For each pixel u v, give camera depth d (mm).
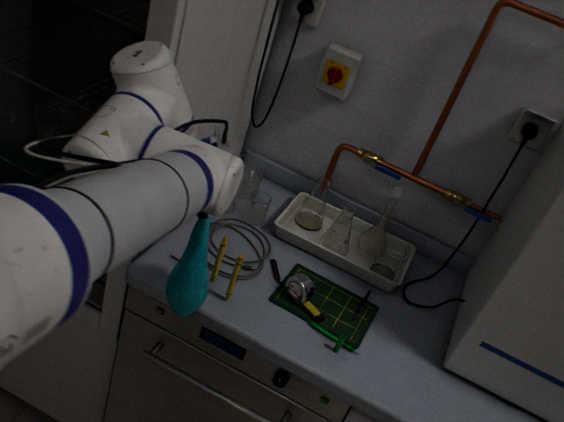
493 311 1306
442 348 1499
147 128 919
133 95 955
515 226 1399
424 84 1584
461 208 1615
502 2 1373
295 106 1753
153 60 955
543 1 1394
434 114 1610
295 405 1443
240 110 1675
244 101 1671
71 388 1827
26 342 432
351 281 1603
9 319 390
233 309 1398
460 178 1665
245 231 1641
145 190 657
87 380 1776
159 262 1450
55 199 491
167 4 1108
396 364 1409
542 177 1373
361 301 1545
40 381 1874
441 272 1754
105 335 1645
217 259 1410
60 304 460
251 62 1579
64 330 1705
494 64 1496
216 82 1425
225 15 1299
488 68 1506
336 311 1489
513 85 1502
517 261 1232
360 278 1618
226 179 898
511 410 1400
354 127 1714
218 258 1408
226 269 1499
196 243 1256
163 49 975
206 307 1378
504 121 1551
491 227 1697
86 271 491
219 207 915
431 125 1627
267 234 1658
